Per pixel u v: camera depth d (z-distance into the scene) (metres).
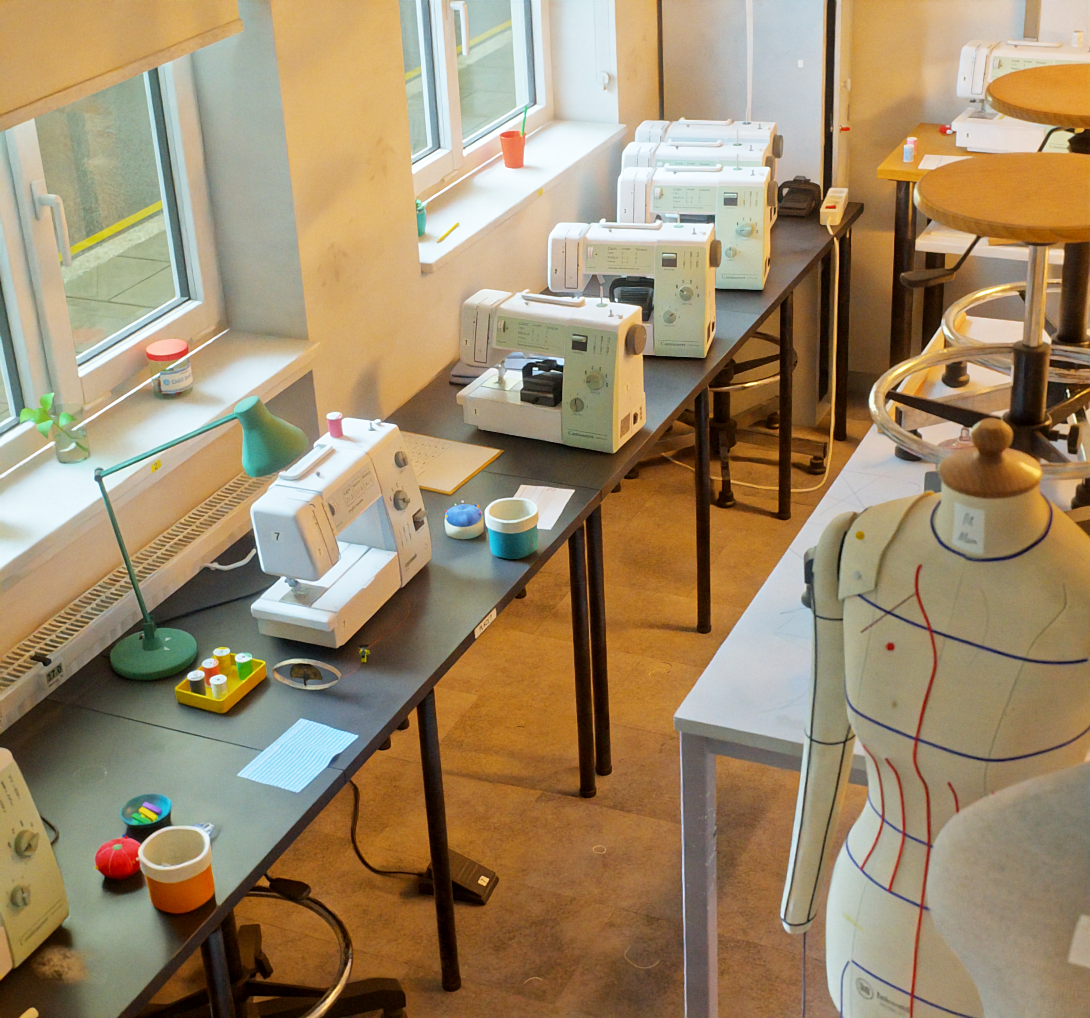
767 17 5.243
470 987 3.564
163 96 3.647
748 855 3.880
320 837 4.011
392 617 3.371
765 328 5.669
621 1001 3.508
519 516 3.596
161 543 3.655
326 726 3.061
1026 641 1.976
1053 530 2.011
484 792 4.127
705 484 4.493
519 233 4.756
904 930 2.197
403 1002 3.454
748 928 3.675
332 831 4.028
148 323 3.720
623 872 3.851
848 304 5.451
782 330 4.953
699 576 4.612
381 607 3.405
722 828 3.966
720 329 4.536
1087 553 2.000
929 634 2.036
